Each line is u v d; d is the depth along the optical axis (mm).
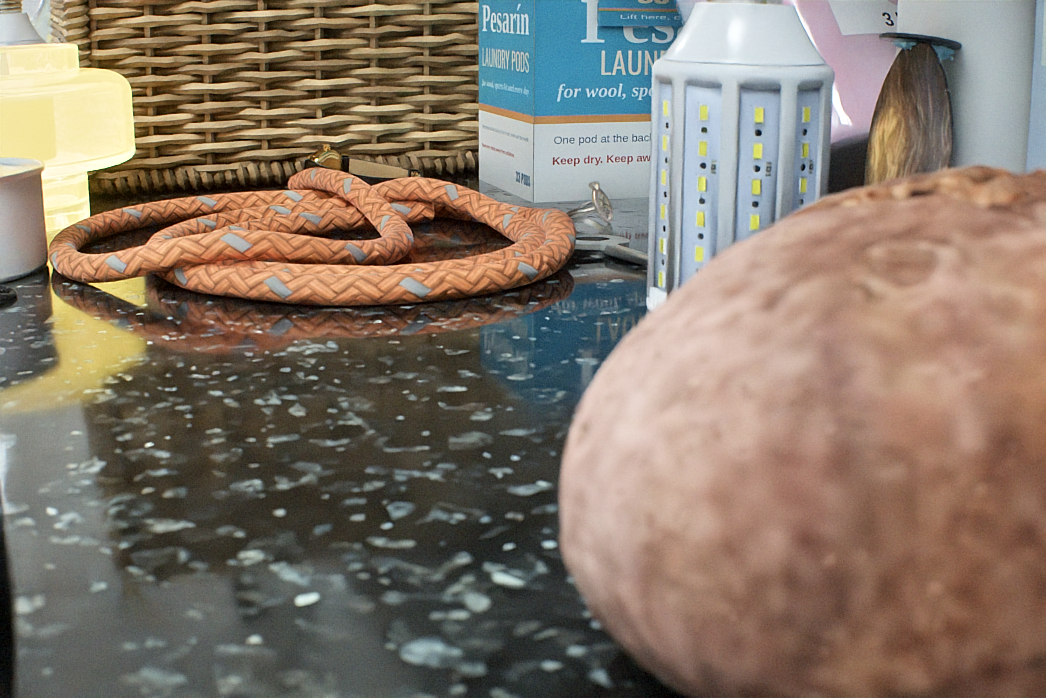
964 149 450
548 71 641
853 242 177
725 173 399
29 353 385
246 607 225
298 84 707
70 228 534
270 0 690
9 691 142
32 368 369
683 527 161
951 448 148
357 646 212
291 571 240
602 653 211
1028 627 143
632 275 493
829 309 166
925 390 152
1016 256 163
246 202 620
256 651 210
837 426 154
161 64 673
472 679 202
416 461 299
